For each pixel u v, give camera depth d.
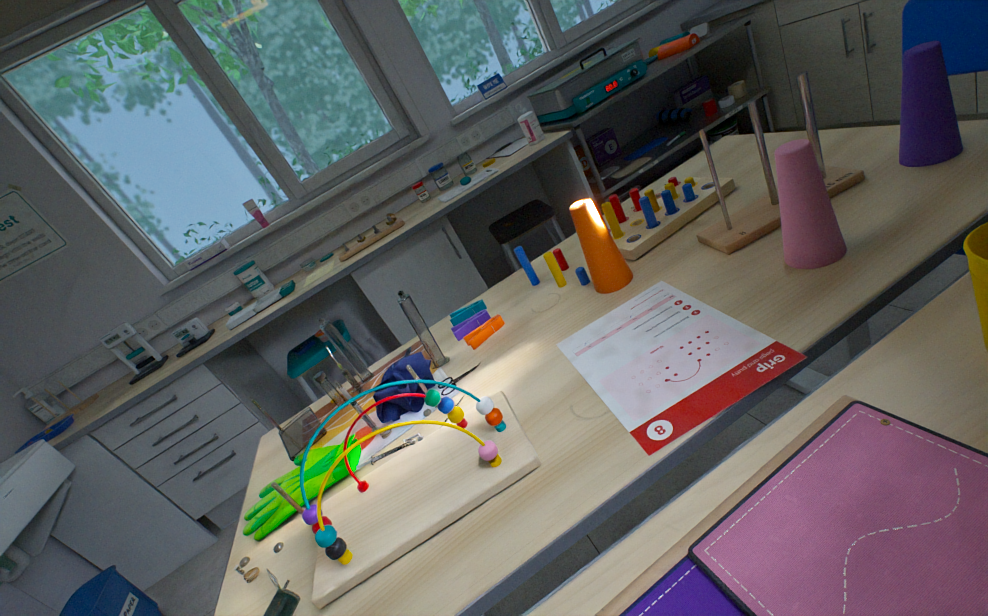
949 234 0.583
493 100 2.526
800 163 0.593
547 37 2.660
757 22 2.423
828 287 0.606
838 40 2.135
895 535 0.281
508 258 2.625
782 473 0.343
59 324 2.193
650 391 0.602
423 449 0.691
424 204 2.346
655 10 2.742
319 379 0.934
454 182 2.473
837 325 0.551
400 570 0.553
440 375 0.895
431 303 2.192
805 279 0.639
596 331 0.771
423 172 2.514
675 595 0.315
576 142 2.807
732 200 0.928
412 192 2.566
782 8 2.271
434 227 2.096
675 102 2.831
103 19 2.011
